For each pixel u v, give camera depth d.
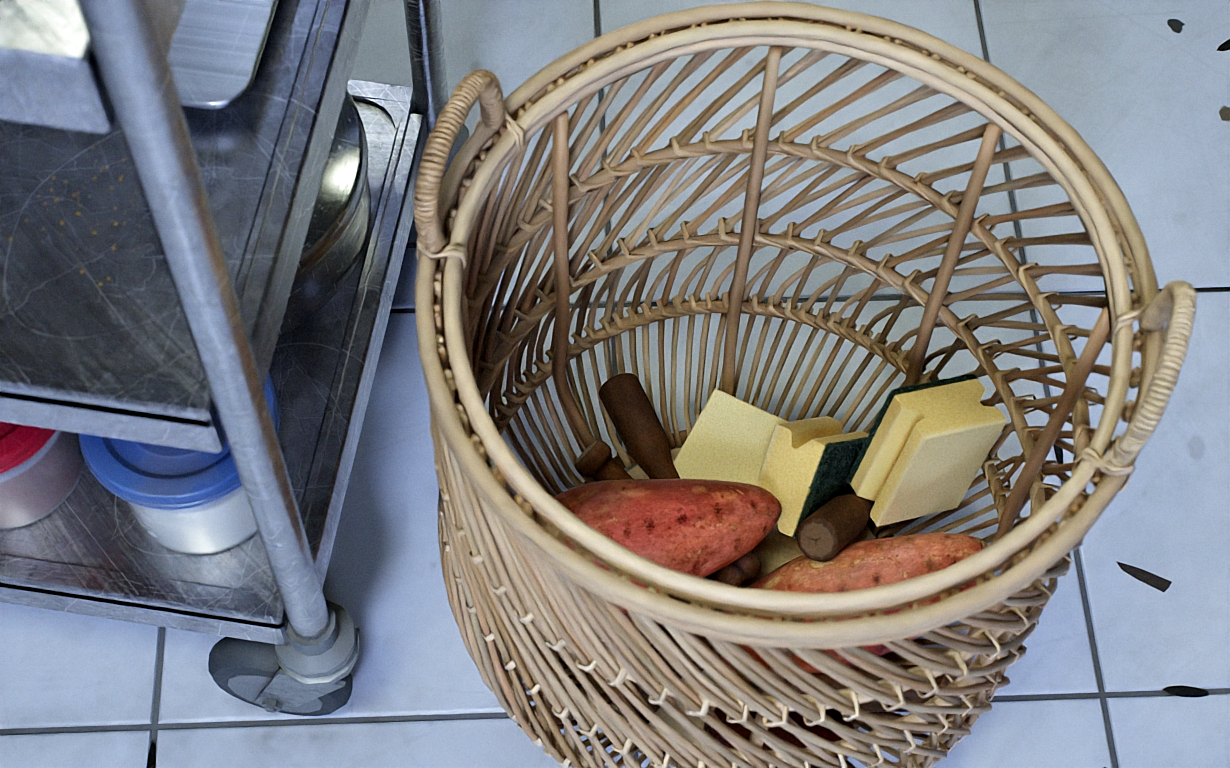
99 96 0.690
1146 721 1.308
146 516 1.132
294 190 0.970
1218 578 1.363
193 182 0.739
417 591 1.347
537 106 1.034
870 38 1.064
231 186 0.975
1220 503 1.393
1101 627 1.342
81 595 1.152
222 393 0.877
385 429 1.412
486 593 1.065
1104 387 1.441
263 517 0.998
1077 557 1.371
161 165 0.718
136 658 1.317
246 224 0.964
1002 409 1.430
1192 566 1.367
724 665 0.945
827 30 1.066
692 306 1.347
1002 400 1.258
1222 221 1.520
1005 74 1.051
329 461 1.192
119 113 0.693
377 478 1.391
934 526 1.380
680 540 1.211
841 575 1.239
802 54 1.598
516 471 0.919
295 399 1.219
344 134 1.228
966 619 0.921
